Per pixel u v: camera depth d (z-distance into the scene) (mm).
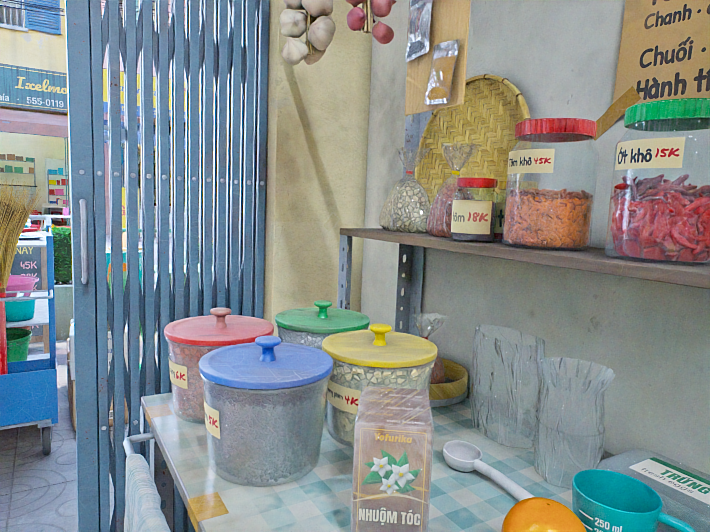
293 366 667
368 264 1340
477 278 1000
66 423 2552
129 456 759
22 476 2067
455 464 683
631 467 582
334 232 1313
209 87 1160
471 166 986
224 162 1198
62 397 2871
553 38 839
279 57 1184
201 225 1220
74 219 1058
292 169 1234
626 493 545
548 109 850
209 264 1210
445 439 787
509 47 918
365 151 1330
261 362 675
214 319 908
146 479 703
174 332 805
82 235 1030
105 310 1109
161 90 1111
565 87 822
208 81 1158
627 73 730
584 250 699
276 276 1247
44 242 2320
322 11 826
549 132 661
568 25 814
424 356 732
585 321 801
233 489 628
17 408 2097
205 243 1199
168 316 1177
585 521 504
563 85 825
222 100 1178
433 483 660
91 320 1097
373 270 1320
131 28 1068
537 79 868
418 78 621
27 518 1806
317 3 814
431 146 1081
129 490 725
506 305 939
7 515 1818
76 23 1019
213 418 639
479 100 975
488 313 978
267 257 1270
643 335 724
